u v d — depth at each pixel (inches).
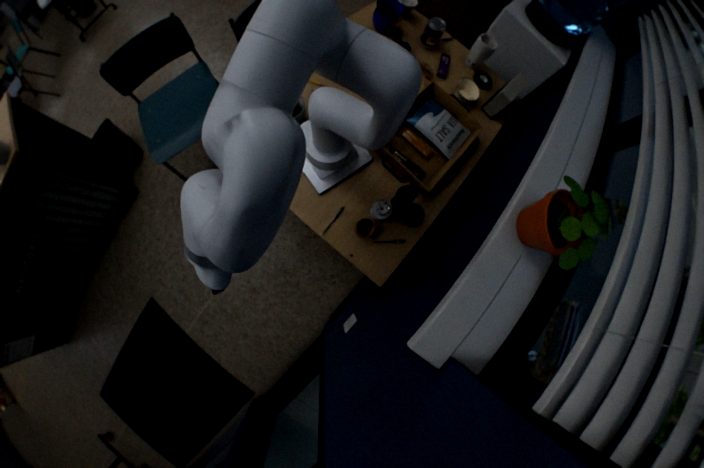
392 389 17.73
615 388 5.60
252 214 8.33
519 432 7.37
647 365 5.34
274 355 53.91
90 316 47.62
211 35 56.36
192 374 50.65
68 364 44.33
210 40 56.26
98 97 50.89
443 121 28.29
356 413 18.63
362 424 16.71
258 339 53.75
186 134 37.56
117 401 46.20
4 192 15.67
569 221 11.04
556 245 13.69
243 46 6.84
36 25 40.86
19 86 29.33
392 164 28.50
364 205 28.59
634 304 7.44
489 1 40.89
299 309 55.27
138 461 44.86
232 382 51.85
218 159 7.97
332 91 17.03
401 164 26.49
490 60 35.13
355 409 19.27
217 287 12.46
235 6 57.68
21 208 20.72
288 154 7.93
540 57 27.61
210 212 9.04
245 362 52.97
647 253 7.86
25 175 19.29
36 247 26.68
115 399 46.19
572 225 11.00
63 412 41.01
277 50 6.86
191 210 9.14
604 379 6.89
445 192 29.78
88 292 48.07
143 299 50.68
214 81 38.11
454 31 55.76
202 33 56.07
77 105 49.51
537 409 8.08
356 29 9.20
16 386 35.48
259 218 8.67
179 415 48.99
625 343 7.08
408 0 28.71
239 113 7.52
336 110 17.07
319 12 6.54
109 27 51.61
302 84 8.39
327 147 23.08
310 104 17.61
